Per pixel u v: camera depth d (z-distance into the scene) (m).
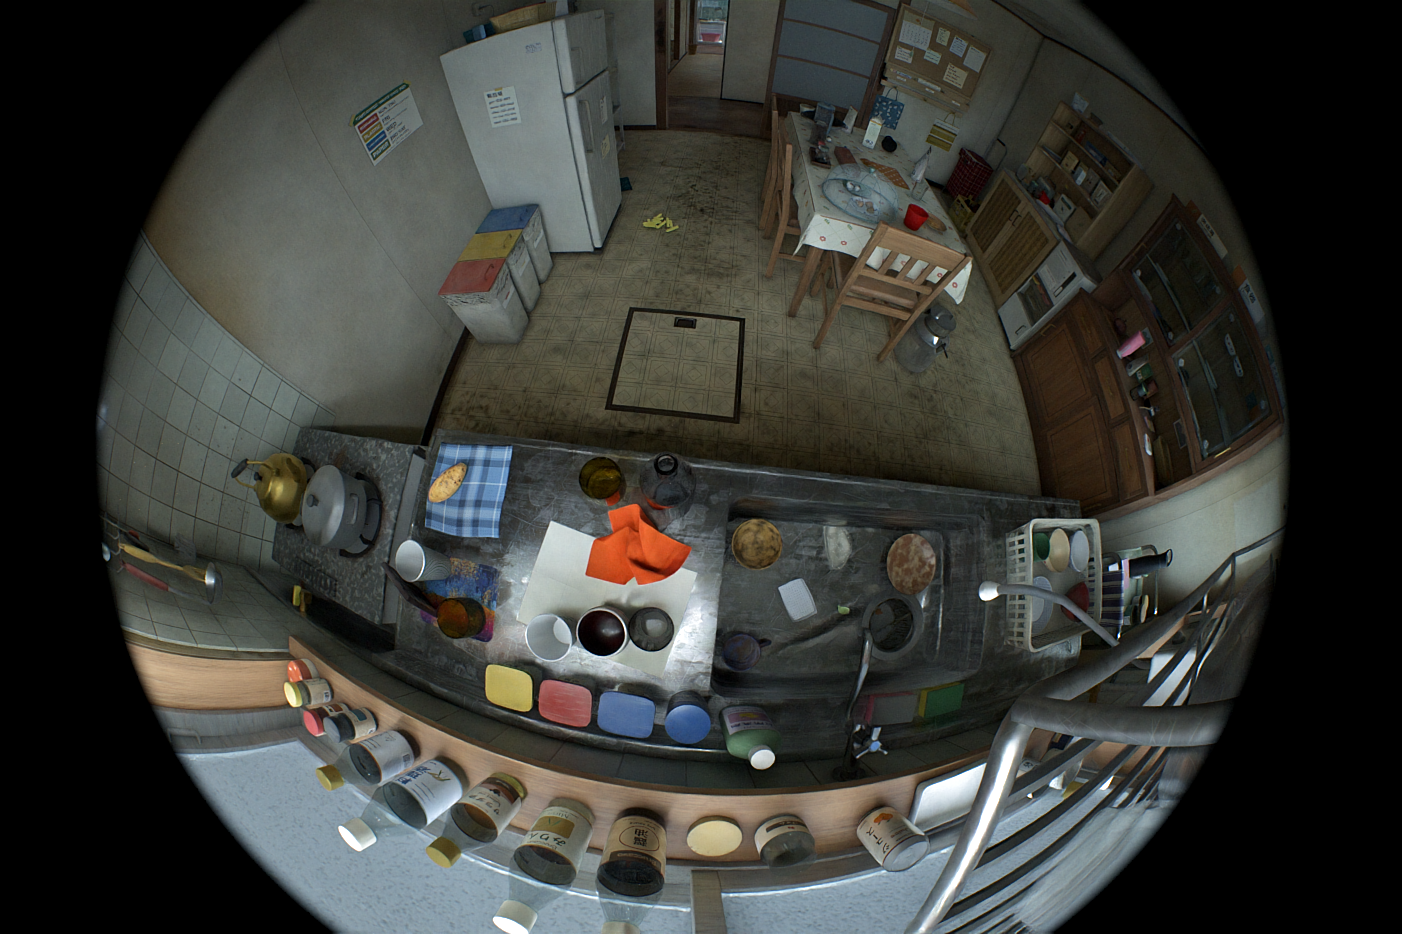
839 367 1.761
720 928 0.153
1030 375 1.719
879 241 1.066
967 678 0.592
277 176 0.337
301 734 0.239
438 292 1.340
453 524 0.677
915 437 1.653
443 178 1.162
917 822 0.291
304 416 0.778
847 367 1.764
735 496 0.722
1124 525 1.076
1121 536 1.087
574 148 1.284
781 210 1.626
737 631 0.758
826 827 0.306
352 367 0.991
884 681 0.663
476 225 1.562
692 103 2.939
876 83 1.774
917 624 0.792
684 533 0.695
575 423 1.618
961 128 1.858
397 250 1.066
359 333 0.991
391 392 1.249
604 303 1.845
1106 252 1.051
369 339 1.055
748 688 0.650
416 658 0.573
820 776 0.412
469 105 0.949
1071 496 1.316
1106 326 1.058
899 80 1.630
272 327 0.567
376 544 0.644
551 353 1.736
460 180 1.287
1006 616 0.631
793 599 0.805
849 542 0.863
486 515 0.688
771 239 2.064
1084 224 1.094
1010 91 1.198
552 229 1.770
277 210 0.411
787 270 1.972
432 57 0.633
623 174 2.304
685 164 2.369
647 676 0.604
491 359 1.722
